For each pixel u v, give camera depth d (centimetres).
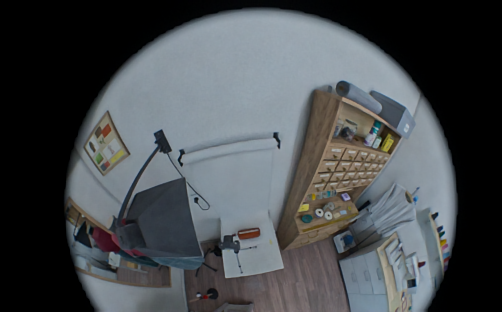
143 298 49.5
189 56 12.6
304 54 17.9
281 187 93.9
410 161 49.5
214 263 154.6
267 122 48.0
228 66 22.0
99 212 29.9
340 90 25.4
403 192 53.2
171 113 31.1
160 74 13.4
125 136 25.5
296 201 88.8
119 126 19.0
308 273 145.6
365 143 46.1
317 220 97.3
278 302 124.2
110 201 43.7
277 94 36.1
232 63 21.1
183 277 135.3
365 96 21.7
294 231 103.1
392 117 22.3
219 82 27.3
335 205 105.8
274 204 114.3
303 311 113.3
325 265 149.8
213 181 69.7
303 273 146.2
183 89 24.5
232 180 72.9
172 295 94.7
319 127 41.8
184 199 38.4
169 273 107.5
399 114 16.9
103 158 22.2
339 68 20.3
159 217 29.0
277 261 94.3
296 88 33.6
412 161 46.5
